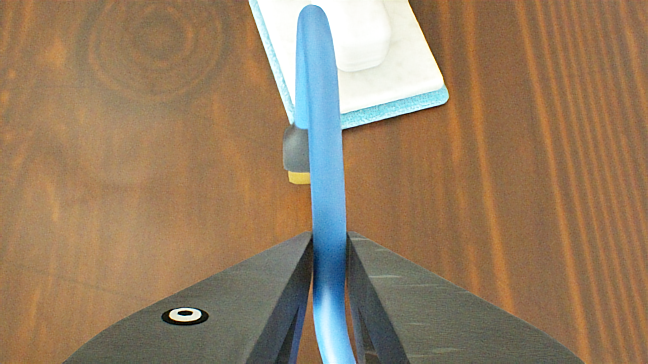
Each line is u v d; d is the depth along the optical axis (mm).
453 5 321
